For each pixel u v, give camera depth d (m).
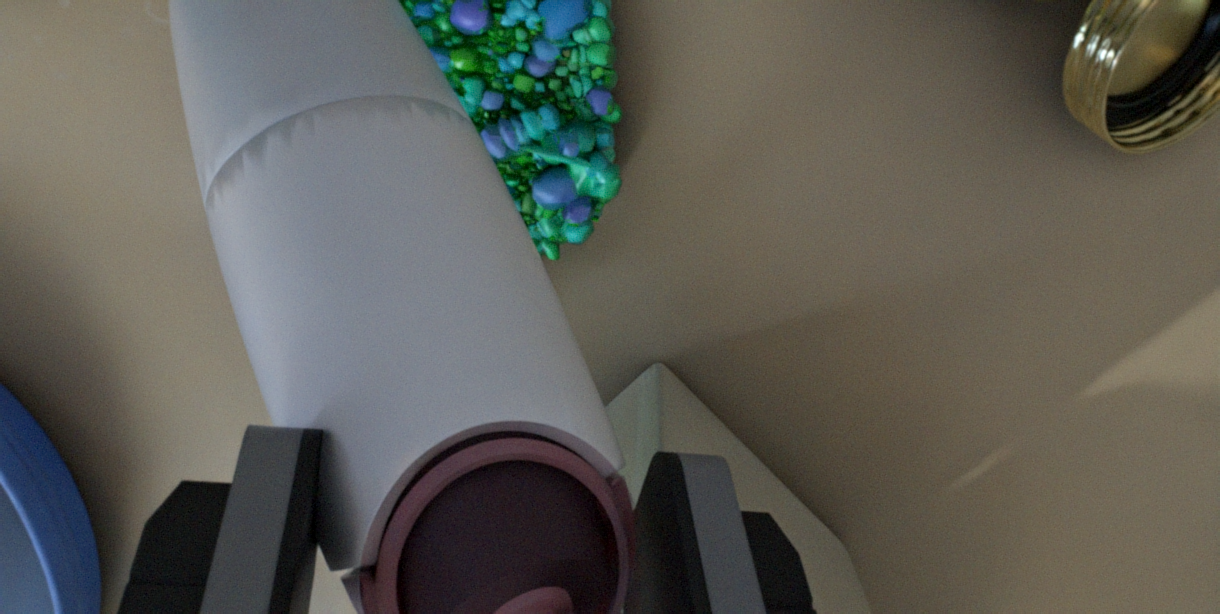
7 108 0.281
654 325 0.289
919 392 0.291
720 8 0.265
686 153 0.275
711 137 0.274
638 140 0.275
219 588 0.080
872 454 0.297
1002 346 0.286
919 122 0.270
